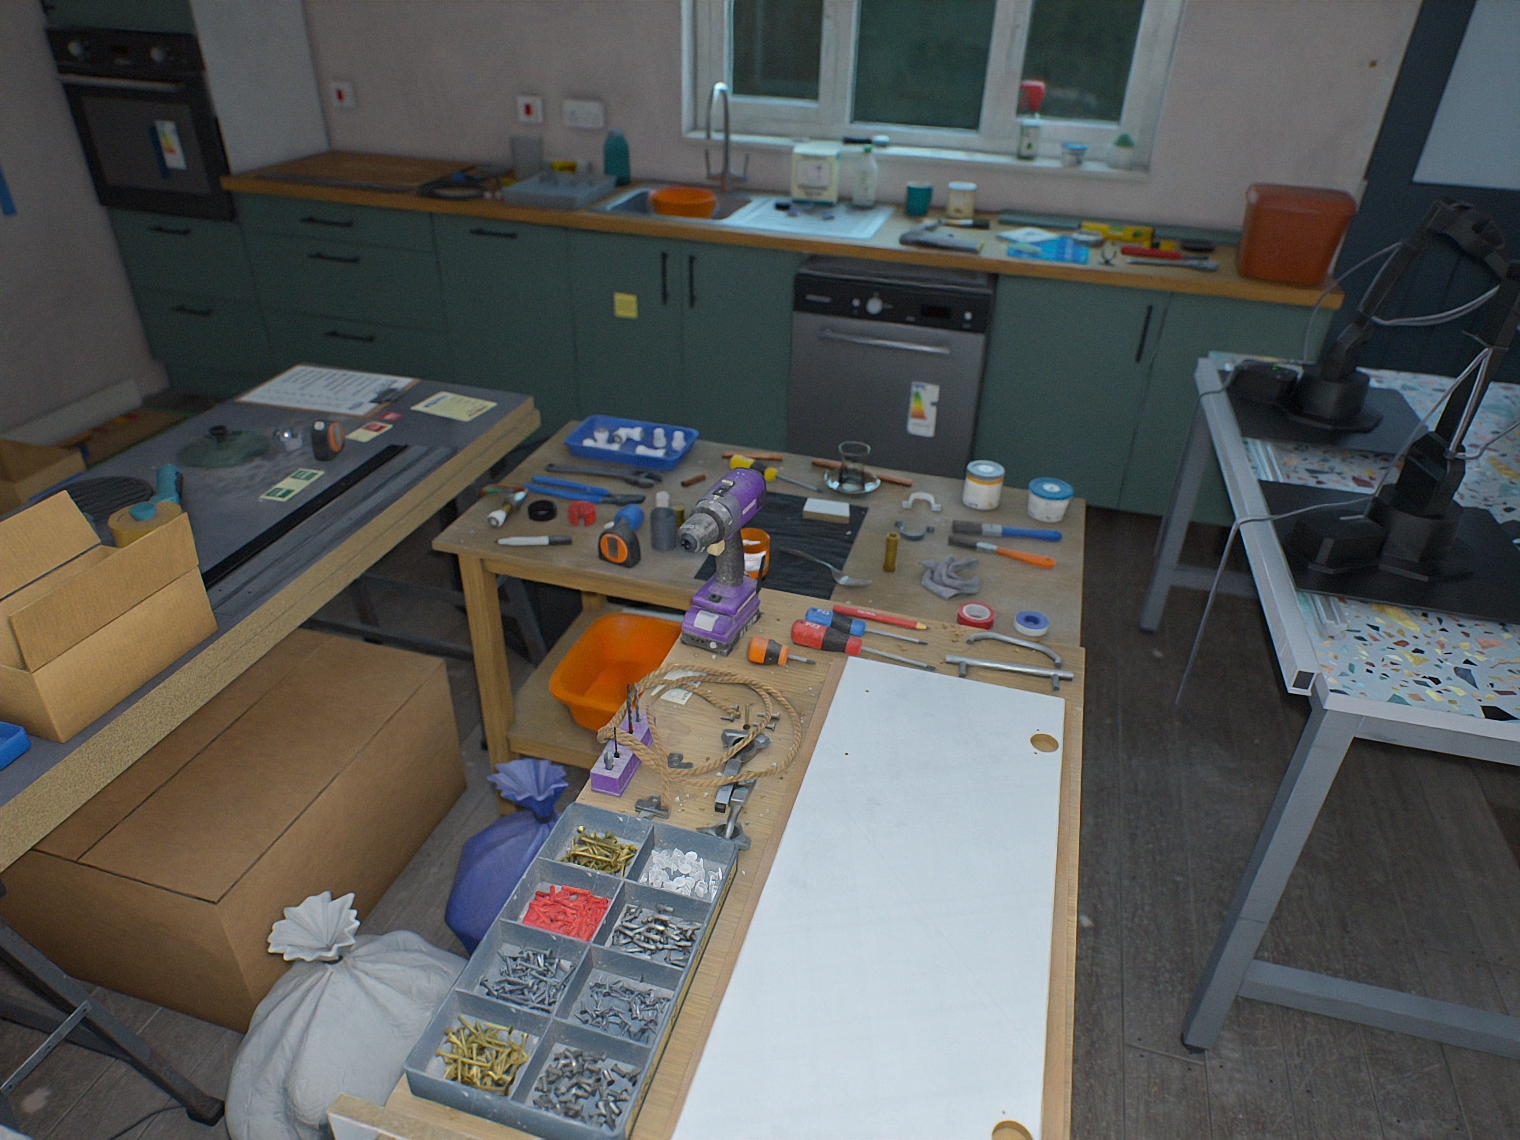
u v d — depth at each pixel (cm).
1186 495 264.3
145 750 133.1
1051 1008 95.7
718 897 101.7
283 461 190.3
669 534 179.6
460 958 172.7
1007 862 108.6
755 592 145.8
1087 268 283.0
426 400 216.9
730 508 132.9
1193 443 256.8
